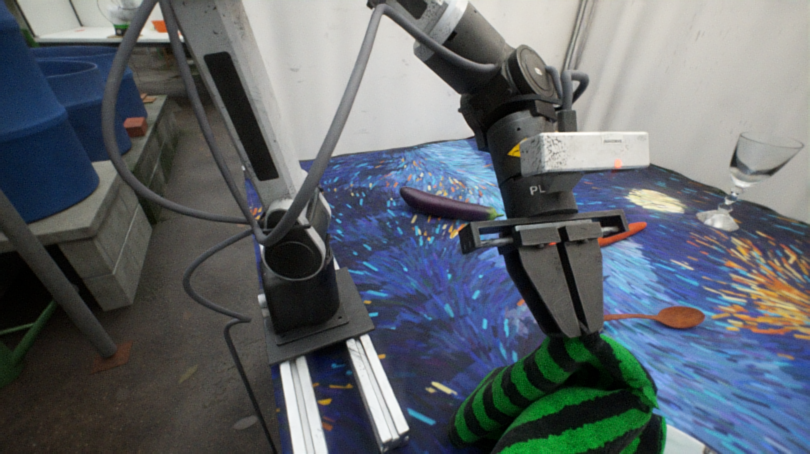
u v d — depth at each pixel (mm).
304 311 406
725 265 614
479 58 273
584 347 251
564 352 259
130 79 2316
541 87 289
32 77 1170
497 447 261
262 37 766
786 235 703
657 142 979
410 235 661
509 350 448
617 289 552
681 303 531
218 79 264
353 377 410
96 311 1418
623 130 1064
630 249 645
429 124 1071
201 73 263
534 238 258
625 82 1017
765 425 380
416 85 973
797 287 571
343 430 359
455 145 1084
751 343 472
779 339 480
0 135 1082
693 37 852
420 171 911
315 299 400
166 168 2438
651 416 278
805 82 700
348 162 945
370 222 695
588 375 305
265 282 372
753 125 793
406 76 946
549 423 269
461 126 1112
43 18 3281
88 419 1065
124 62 220
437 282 552
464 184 854
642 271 592
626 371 247
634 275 583
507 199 286
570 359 257
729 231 709
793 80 722
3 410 1083
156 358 1245
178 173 2511
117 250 1437
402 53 910
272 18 758
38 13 3218
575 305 265
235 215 2061
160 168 2286
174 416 1078
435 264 590
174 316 1407
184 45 3491
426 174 896
